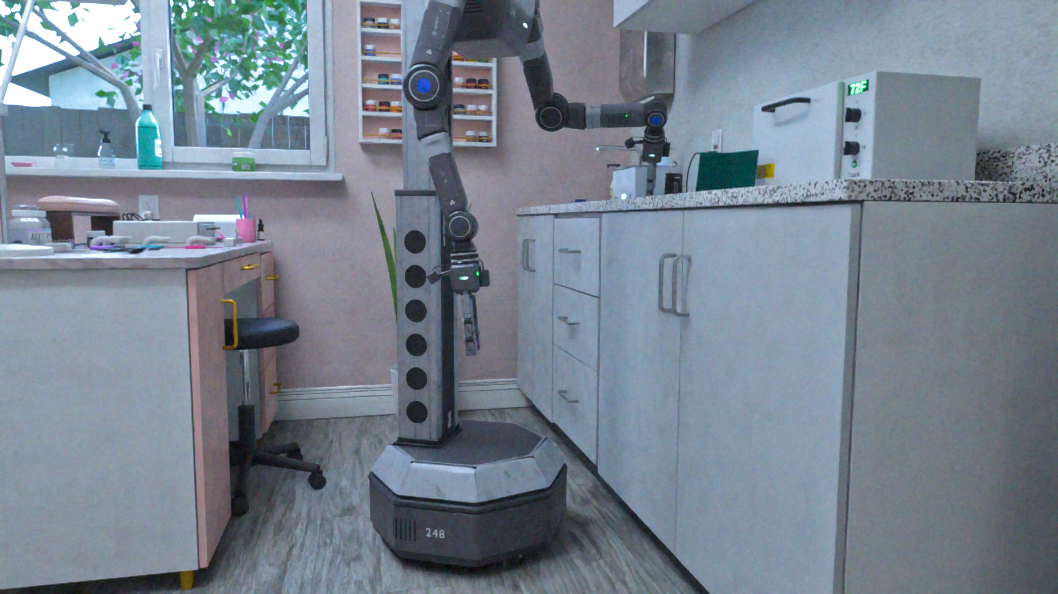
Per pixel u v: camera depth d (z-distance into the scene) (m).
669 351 1.574
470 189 3.068
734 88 2.315
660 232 1.610
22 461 1.496
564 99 2.135
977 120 1.265
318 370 2.991
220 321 1.795
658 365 1.634
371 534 1.897
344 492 2.190
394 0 2.855
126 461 1.543
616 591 1.609
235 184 2.848
